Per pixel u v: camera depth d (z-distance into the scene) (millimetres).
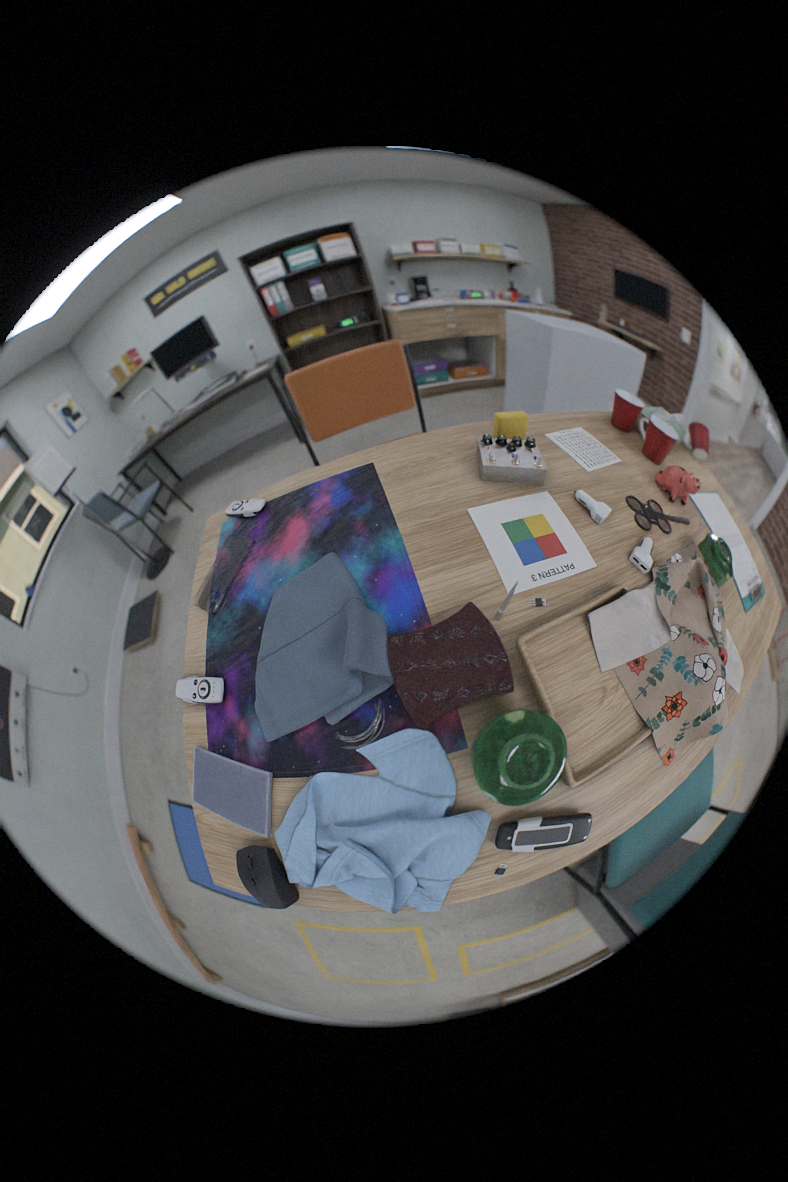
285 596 373
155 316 919
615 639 238
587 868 353
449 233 749
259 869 183
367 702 298
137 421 1751
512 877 148
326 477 516
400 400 858
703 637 164
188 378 1647
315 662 327
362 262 978
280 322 1484
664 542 270
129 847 642
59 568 1007
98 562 1410
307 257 860
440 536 382
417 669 279
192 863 677
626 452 373
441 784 228
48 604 873
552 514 351
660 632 209
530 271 973
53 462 737
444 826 189
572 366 672
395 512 425
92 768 793
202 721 332
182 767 988
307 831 215
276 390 1578
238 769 278
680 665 165
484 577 336
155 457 2211
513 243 694
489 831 191
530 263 875
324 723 297
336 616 338
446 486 427
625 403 337
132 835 681
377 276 1227
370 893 166
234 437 2394
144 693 1266
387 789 242
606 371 615
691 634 176
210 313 1173
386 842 204
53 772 464
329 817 236
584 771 185
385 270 1173
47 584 883
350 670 264
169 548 1781
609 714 205
